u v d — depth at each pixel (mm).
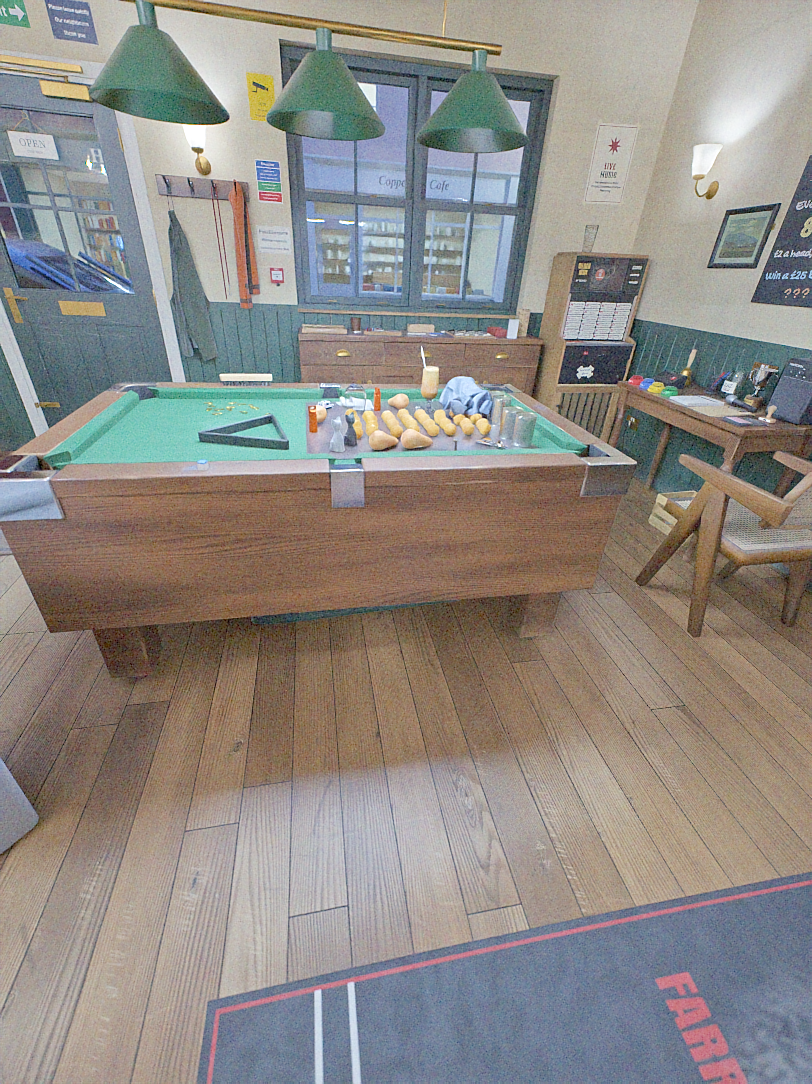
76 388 3318
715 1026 977
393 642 1895
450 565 1586
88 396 3357
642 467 3486
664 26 2878
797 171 2328
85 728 1502
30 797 1312
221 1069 895
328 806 1320
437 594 1643
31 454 1330
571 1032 957
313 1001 977
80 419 1610
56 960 1022
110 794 1326
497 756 1477
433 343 3253
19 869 1163
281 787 1361
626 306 3384
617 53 2900
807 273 2282
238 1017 954
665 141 3135
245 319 3271
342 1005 974
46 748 1438
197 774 1385
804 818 1359
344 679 1718
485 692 1695
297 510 1375
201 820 1275
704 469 1895
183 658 1773
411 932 1084
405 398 2008
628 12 2815
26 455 1314
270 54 2631
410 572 1571
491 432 1819
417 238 3277
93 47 2506
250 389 2078
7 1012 954
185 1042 925
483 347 3329
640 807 1360
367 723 1559
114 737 1478
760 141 2504
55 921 1078
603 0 2768
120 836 1234
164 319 3173
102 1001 970
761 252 2514
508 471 1423
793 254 2342
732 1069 928
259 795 1339
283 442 1547
